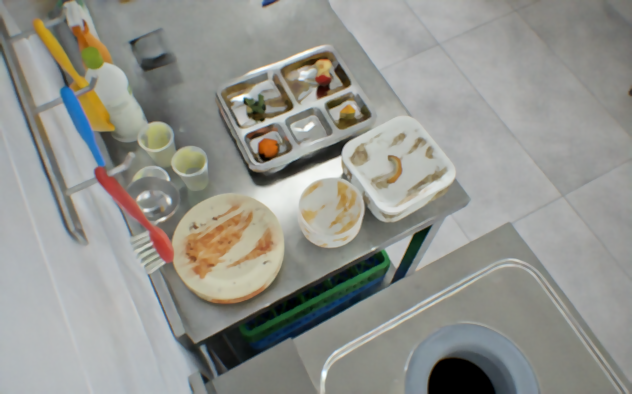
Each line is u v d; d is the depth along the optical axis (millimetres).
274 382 1043
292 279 1156
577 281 2091
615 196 2258
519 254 1196
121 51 1416
